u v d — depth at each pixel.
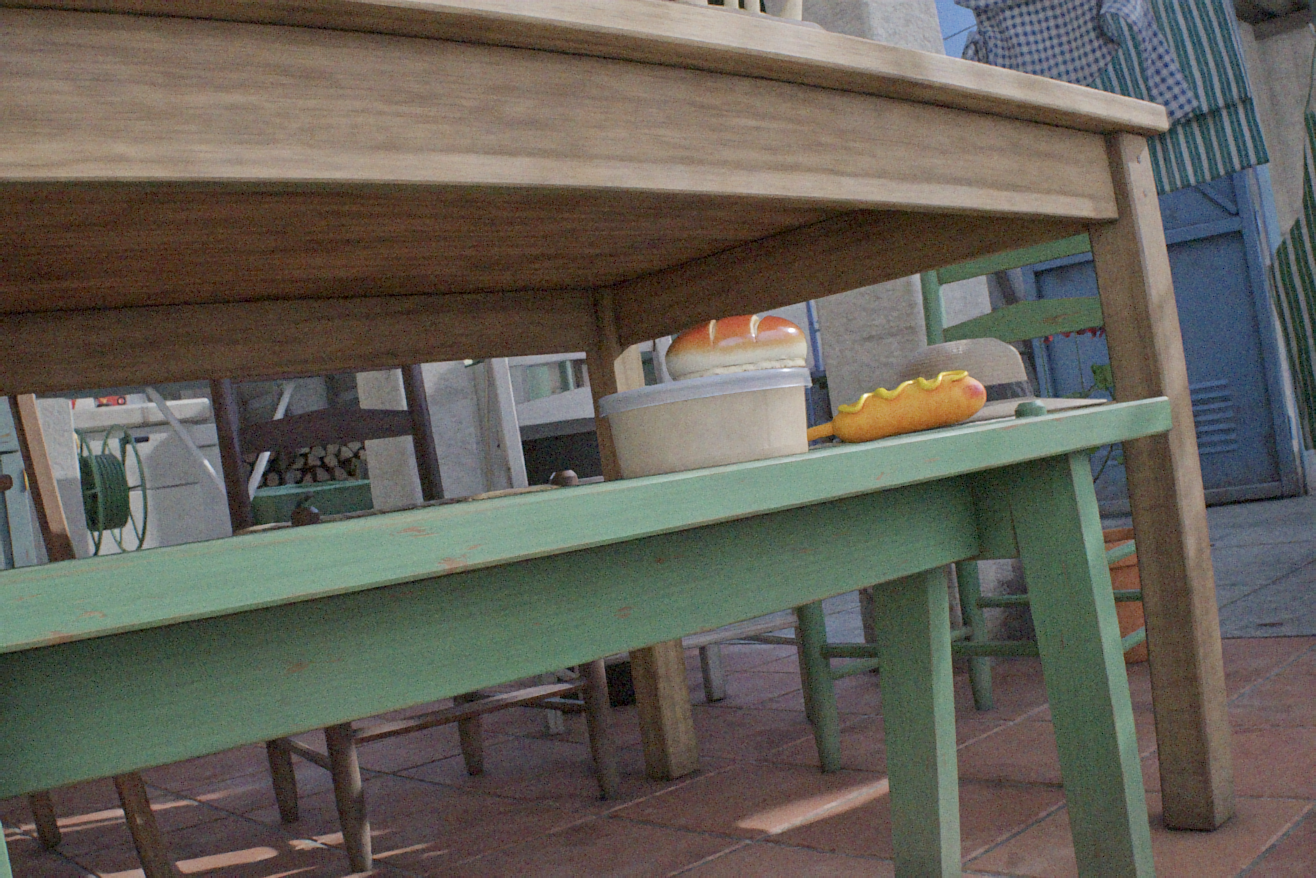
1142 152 1.264
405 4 0.681
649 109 0.841
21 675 0.618
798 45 0.889
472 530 0.652
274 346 1.547
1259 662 1.935
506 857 1.569
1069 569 1.061
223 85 0.646
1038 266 4.878
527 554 0.671
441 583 0.783
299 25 0.681
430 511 0.646
